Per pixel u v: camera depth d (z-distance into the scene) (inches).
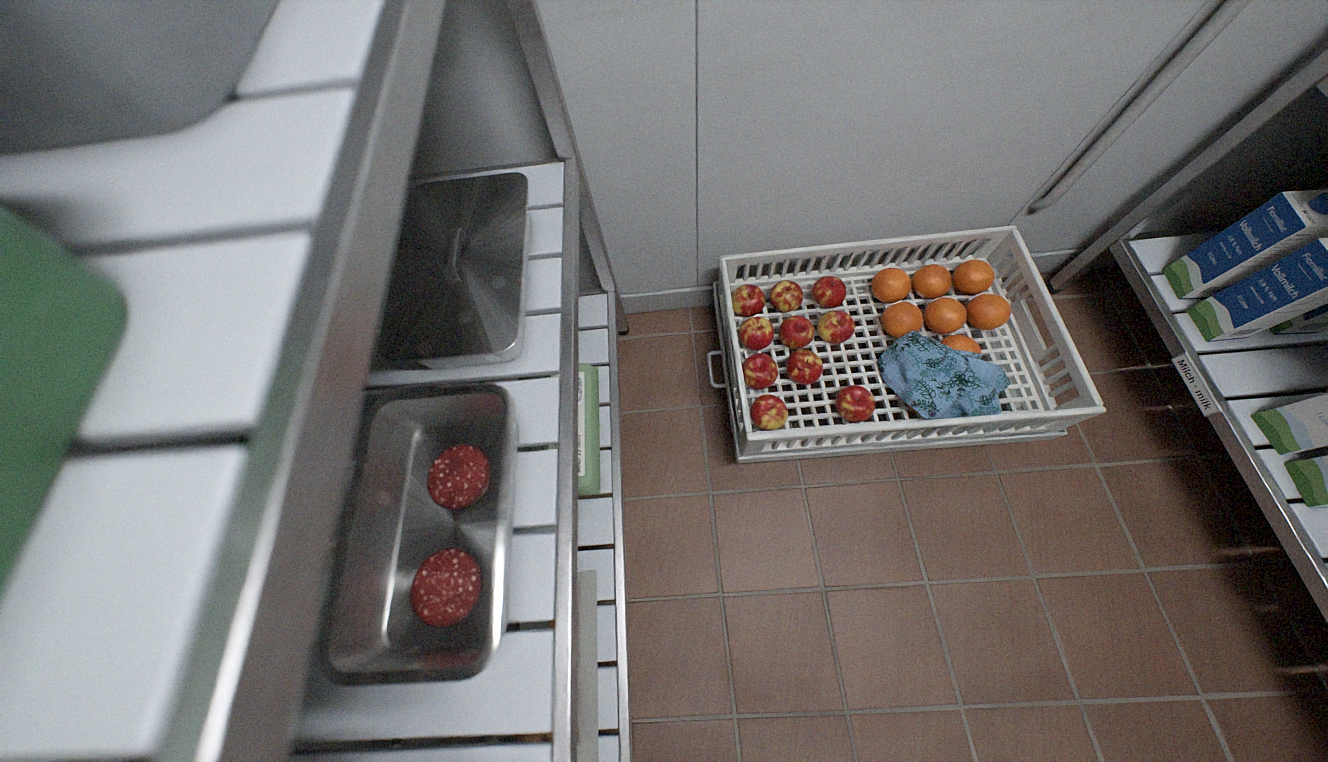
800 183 35.49
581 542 33.48
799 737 34.61
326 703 17.83
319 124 8.68
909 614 37.11
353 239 7.66
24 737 4.94
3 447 5.60
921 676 35.41
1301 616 34.72
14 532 5.66
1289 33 27.04
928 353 35.43
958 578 37.81
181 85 8.43
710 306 50.38
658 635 38.16
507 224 23.40
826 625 37.32
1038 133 32.50
